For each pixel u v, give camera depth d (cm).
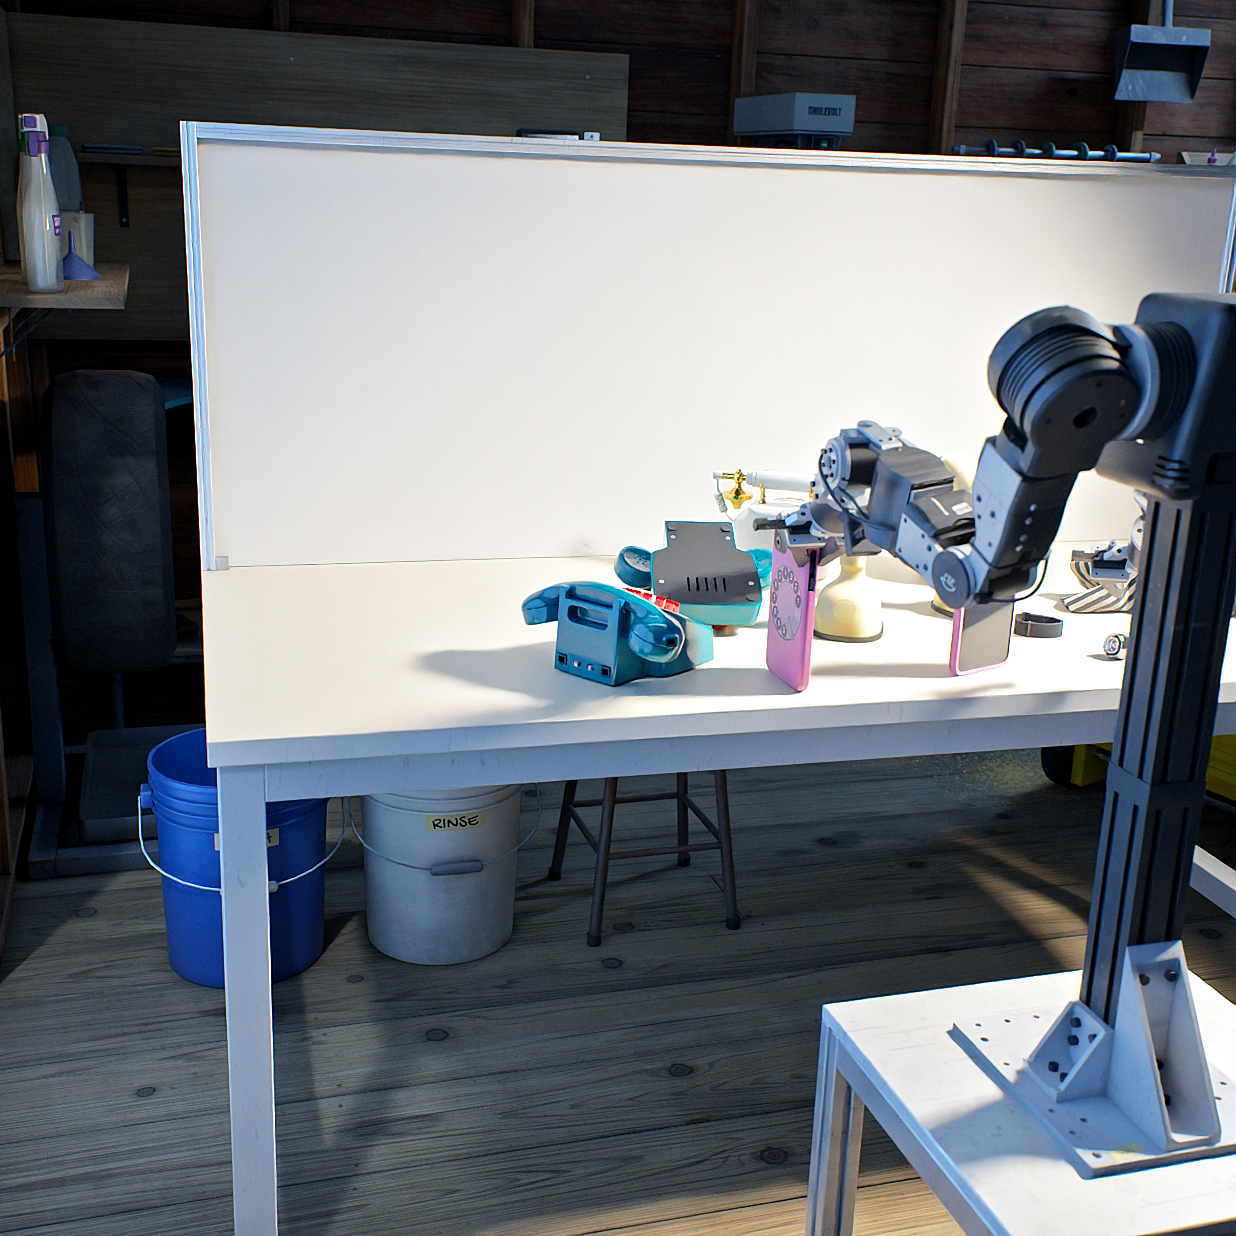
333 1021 243.1
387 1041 238.2
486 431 228.6
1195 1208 133.3
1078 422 125.2
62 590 274.4
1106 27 438.9
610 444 234.4
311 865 253.0
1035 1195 134.0
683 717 170.4
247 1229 175.4
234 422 218.4
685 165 225.1
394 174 214.6
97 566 273.5
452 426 227.0
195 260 209.4
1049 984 169.3
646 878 296.2
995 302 244.8
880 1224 201.0
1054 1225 130.3
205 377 213.7
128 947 263.6
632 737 169.4
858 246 235.9
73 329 372.7
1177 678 136.7
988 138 438.2
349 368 220.6
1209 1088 141.4
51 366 383.1
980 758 365.4
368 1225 197.0
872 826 324.3
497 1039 239.8
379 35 383.2
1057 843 319.8
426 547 231.3
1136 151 443.0
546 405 229.9
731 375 236.4
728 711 171.8
